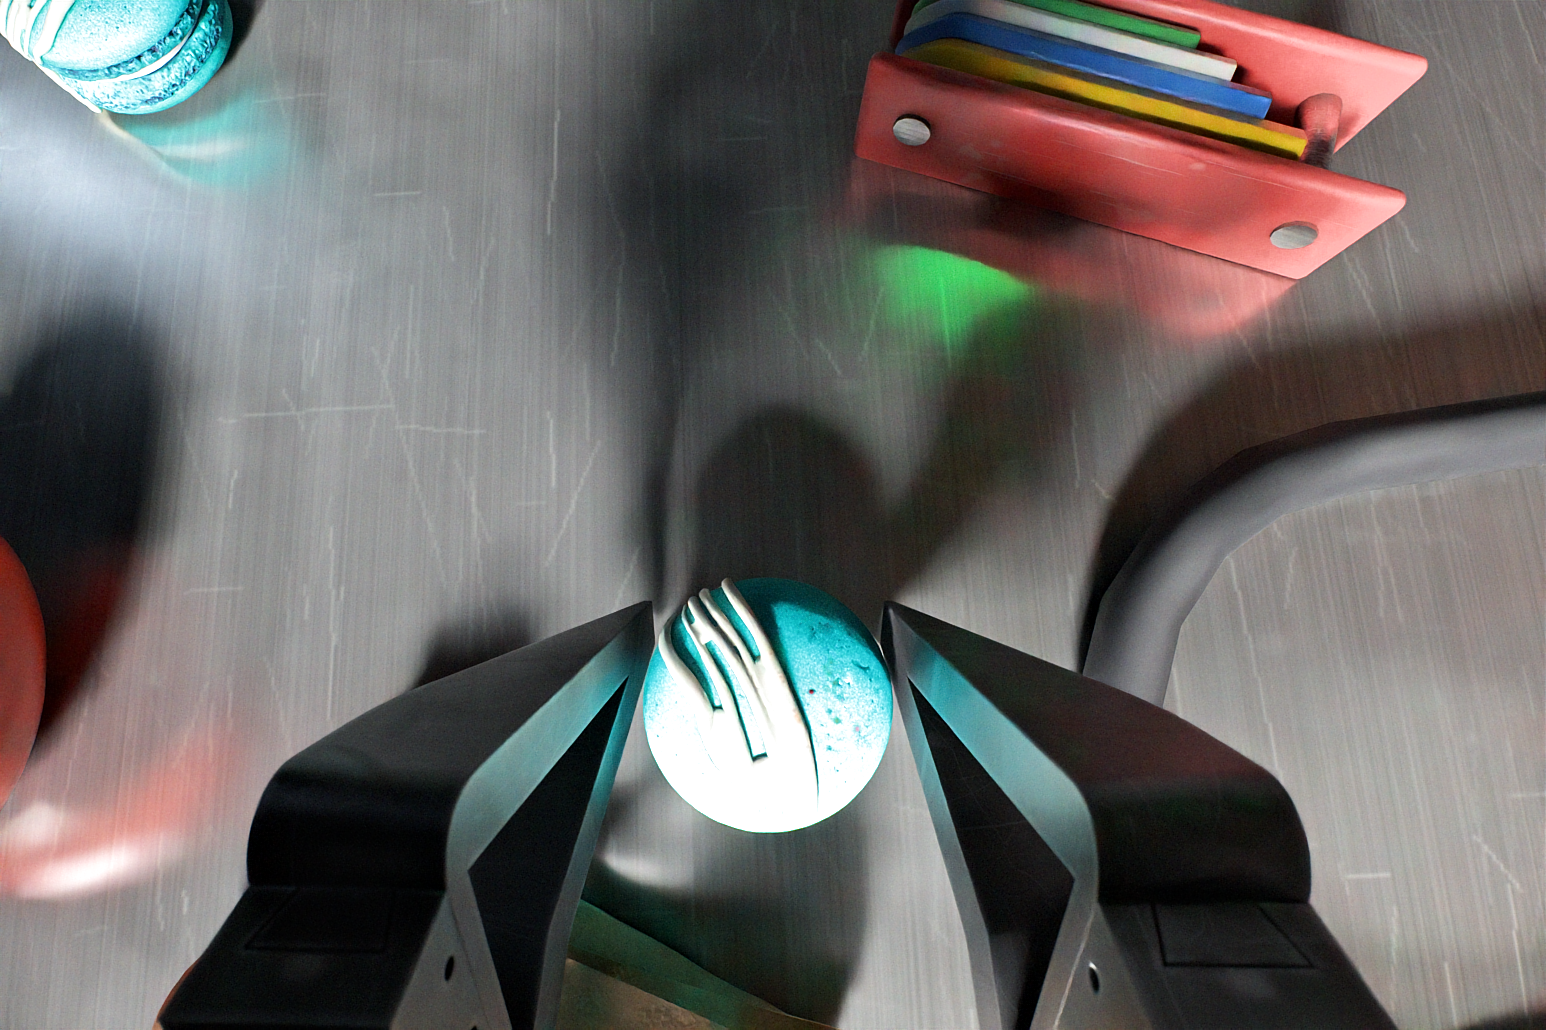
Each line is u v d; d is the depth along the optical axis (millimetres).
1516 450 140
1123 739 79
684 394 161
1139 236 167
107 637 152
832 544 154
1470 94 173
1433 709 147
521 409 160
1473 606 151
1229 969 61
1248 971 61
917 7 158
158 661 151
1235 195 146
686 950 140
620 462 158
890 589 152
